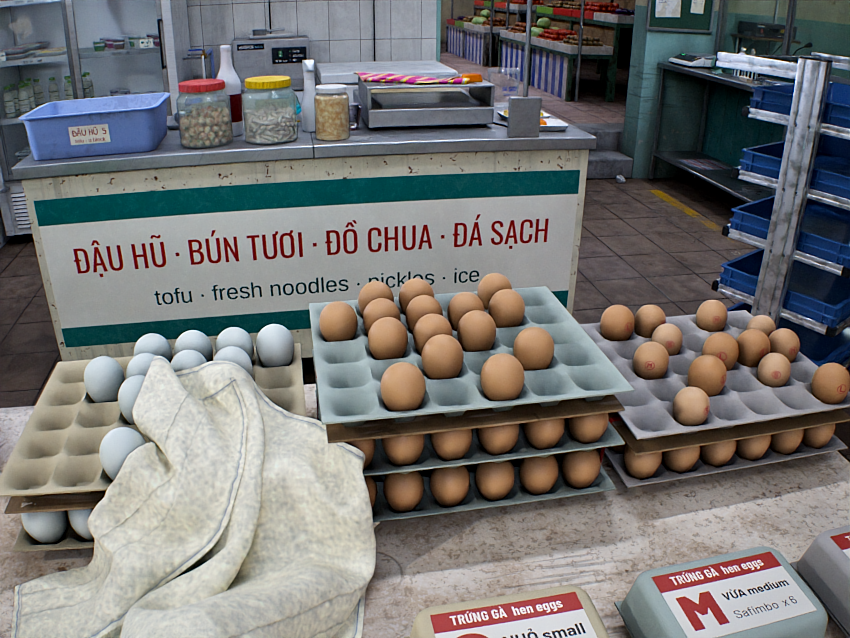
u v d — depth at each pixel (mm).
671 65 4577
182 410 665
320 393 671
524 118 2137
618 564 661
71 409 738
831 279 2192
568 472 736
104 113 1931
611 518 721
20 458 653
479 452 692
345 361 763
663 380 809
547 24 7420
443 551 682
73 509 627
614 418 777
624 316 889
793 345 835
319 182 2113
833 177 1757
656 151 5015
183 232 2103
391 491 698
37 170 1925
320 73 3808
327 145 2057
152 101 2212
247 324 2277
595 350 748
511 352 748
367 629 595
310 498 644
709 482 770
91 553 666
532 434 699
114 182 1997
